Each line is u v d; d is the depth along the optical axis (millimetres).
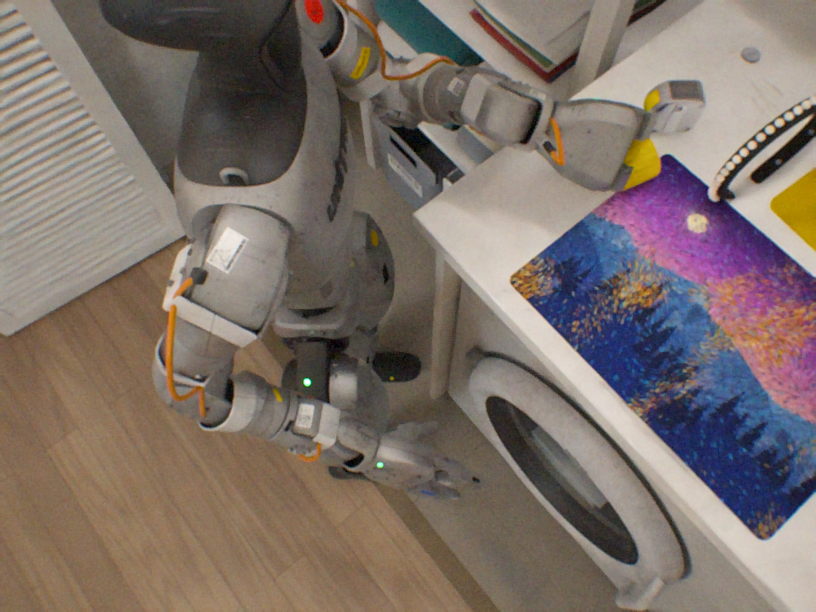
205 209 563
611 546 1167
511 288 761
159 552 1520
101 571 1507
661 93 793
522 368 1087
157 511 1554
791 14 906
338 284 750
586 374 721
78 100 1295
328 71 655
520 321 745
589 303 747
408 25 1311
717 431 691
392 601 1473
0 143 1264
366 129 1749
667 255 768
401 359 1648
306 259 626
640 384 711
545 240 783
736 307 743
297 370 932
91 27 1455
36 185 1402
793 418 695
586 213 796
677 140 832
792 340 727
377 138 1779
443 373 1479
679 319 738
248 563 1508
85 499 1567
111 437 1621
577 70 938
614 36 863
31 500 1568
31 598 1488
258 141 562
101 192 1518
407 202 1853
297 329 903
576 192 807
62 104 1287
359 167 1899
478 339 1150
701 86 792
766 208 794
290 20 533
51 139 1326
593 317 741
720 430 692
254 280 547
